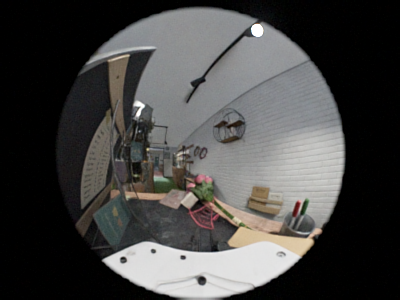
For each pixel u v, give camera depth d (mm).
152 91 778
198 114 1672
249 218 161
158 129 2326
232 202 1008
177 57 309
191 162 2635
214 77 658
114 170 65
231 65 401
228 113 1227
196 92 983
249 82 586
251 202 682
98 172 60
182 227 158
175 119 1838
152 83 617
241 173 971
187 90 925
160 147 4867
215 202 265
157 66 361
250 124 856
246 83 628
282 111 379
